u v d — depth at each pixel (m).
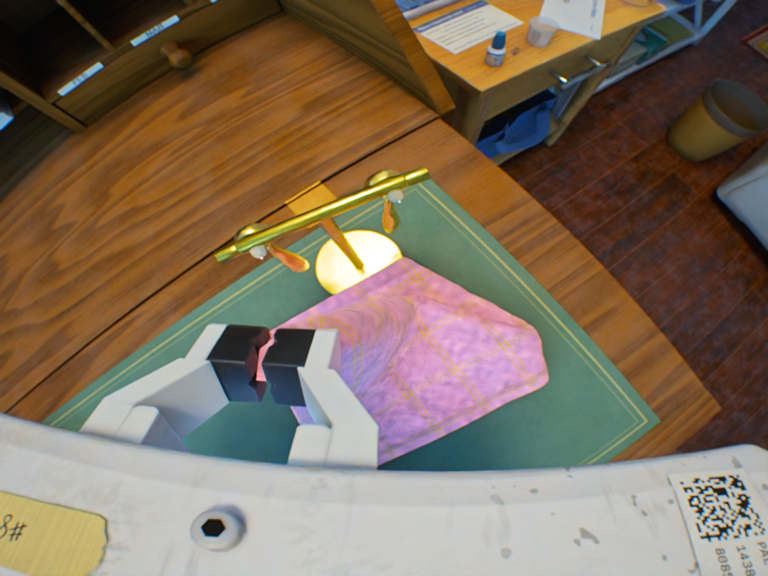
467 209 0.270
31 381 0.276
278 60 0.309
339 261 0.265
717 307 0.920
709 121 0.802
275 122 0.296
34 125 0.330
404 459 0.244
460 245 0.266
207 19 0.284
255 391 0.085
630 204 0.995
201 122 0.303
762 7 1.099
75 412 0.268
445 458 0.242
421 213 0.272
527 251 0.262
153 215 0.291
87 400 0.269
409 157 0.280
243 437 0.255
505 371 0.239
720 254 0.945
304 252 0.274
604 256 0.977
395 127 0.286
